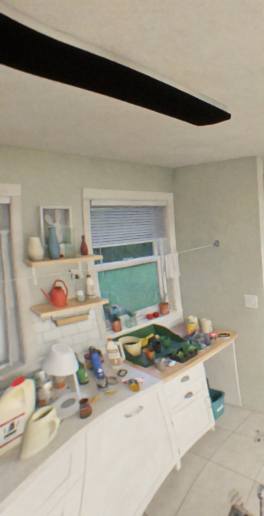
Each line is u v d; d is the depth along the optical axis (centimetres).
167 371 170.8
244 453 168.8
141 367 171.3
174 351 193.6
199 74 94.5
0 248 131.5
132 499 122.0
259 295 245.2
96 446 107.0
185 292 277.3
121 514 117.2
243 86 107.9
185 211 279.3
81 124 126.8
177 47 75.1
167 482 145.5
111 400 122.1
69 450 97.7
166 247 275.4
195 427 176.8
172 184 286.0
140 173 247.9
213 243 265.2
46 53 51.0
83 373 133.8
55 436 97.4
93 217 199.6
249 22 66.4
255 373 243.9
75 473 99.5
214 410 216.8
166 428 150.4
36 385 121.8
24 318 129.1
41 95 83.8
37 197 153.1
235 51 81.2
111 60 68.0
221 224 262.4
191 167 278.1
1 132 110.1
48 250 145.6
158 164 262.1
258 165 253.1
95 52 64.2
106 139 160.9
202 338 228.1
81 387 129.2
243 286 251.6
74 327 162.9
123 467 118.4
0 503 81.3
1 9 41.8
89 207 194.4
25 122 104.9
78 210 186.1
